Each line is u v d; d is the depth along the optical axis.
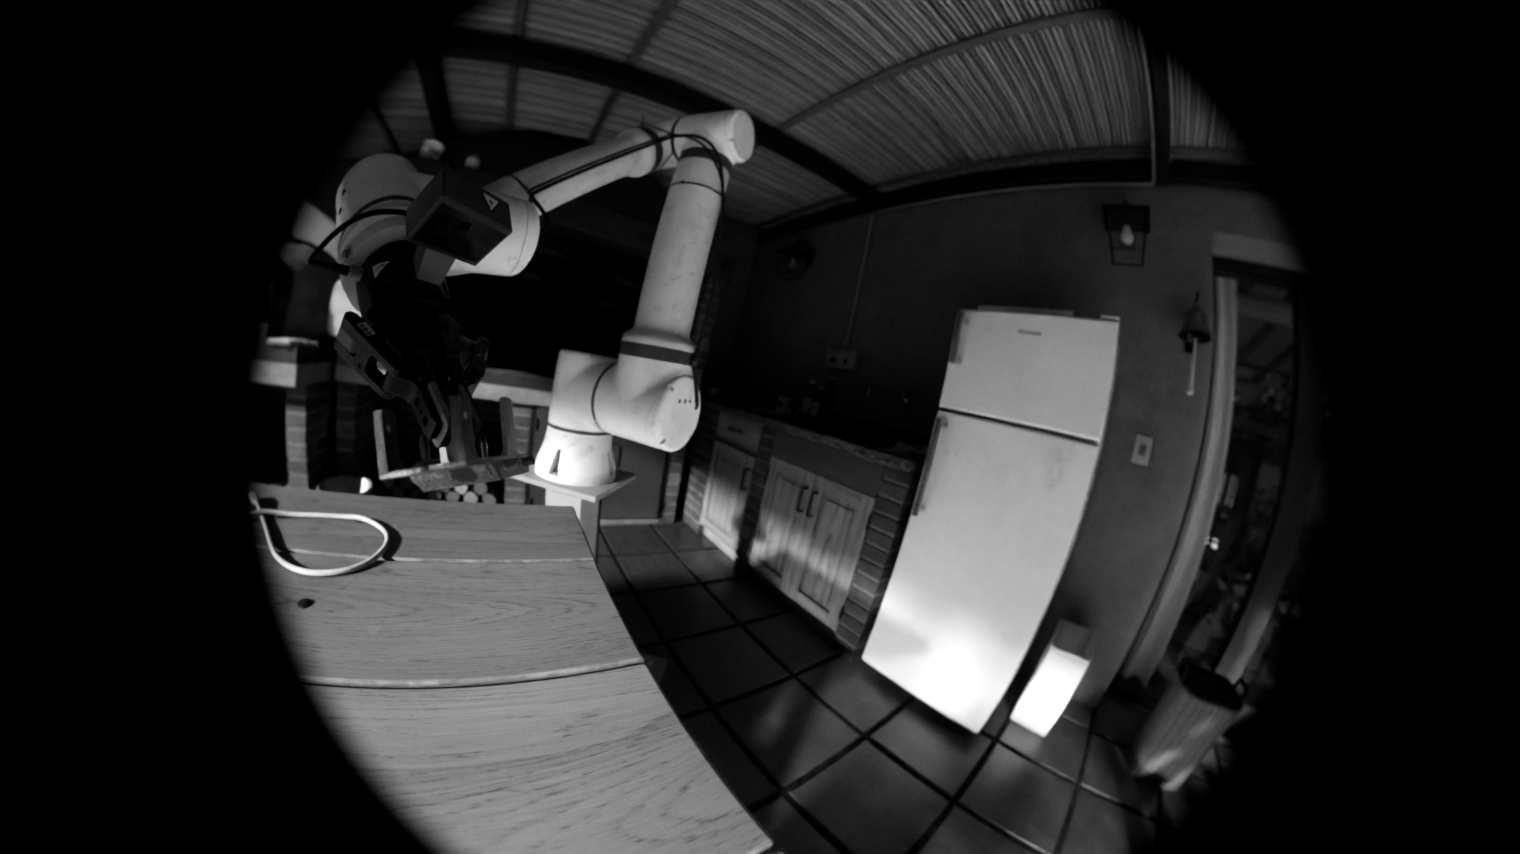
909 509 1.313
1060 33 0.547
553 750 0.141
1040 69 0.753
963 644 1.025
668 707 0.208
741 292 3.258
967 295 1.737
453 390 0.177
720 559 2.052
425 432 0.151
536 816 0.097
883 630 1.259
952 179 1.787
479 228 0.168
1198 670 0.698
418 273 0.156
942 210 1.846
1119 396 1.173
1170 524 0.969
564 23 0.668
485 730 0.131
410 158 0.823
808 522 1.602
